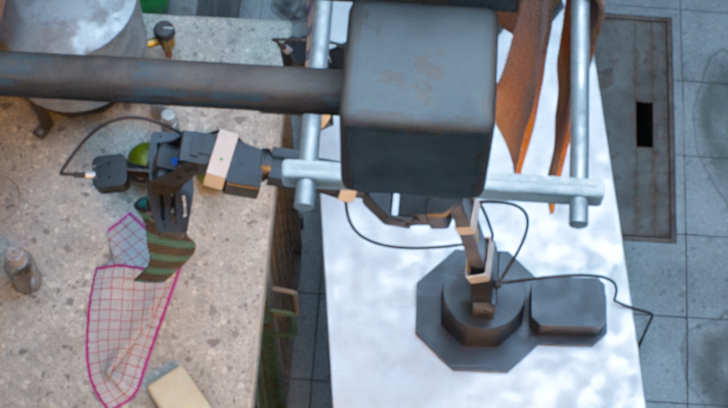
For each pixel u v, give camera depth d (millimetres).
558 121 1739
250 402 2409
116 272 2479
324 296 3412
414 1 825
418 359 2432
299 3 3735
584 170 1269
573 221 1250
